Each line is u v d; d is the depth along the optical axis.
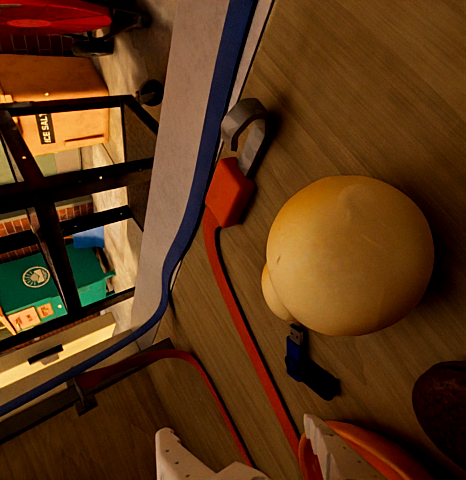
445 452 0.175
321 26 0.177
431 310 0.179
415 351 0.195
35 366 0.981
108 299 1.481
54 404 0.505
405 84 0.153
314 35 0.182
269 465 0.426
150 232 0.506
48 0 1.144
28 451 0.732
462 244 0.155
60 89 1.951
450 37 0.134
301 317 0.151
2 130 1.100
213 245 0.347
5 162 2.883
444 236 0.161
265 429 0.401
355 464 0.139
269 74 0.217
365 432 0.224
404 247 0.133
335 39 0.173
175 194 0.390
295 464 0.366
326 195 0.140
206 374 0.501
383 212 0.133
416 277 0.135
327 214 0.135
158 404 0.863
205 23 0.249
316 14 0.178
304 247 0.136
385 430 0.236
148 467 0.786
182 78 0.299
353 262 0.131
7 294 3.280
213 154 0.293
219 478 0.117
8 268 3.411
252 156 0.248
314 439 0.167
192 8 0.256
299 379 0.286
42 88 1.901
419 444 0.215
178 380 0.661
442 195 0.156
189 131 0.318
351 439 0.222
